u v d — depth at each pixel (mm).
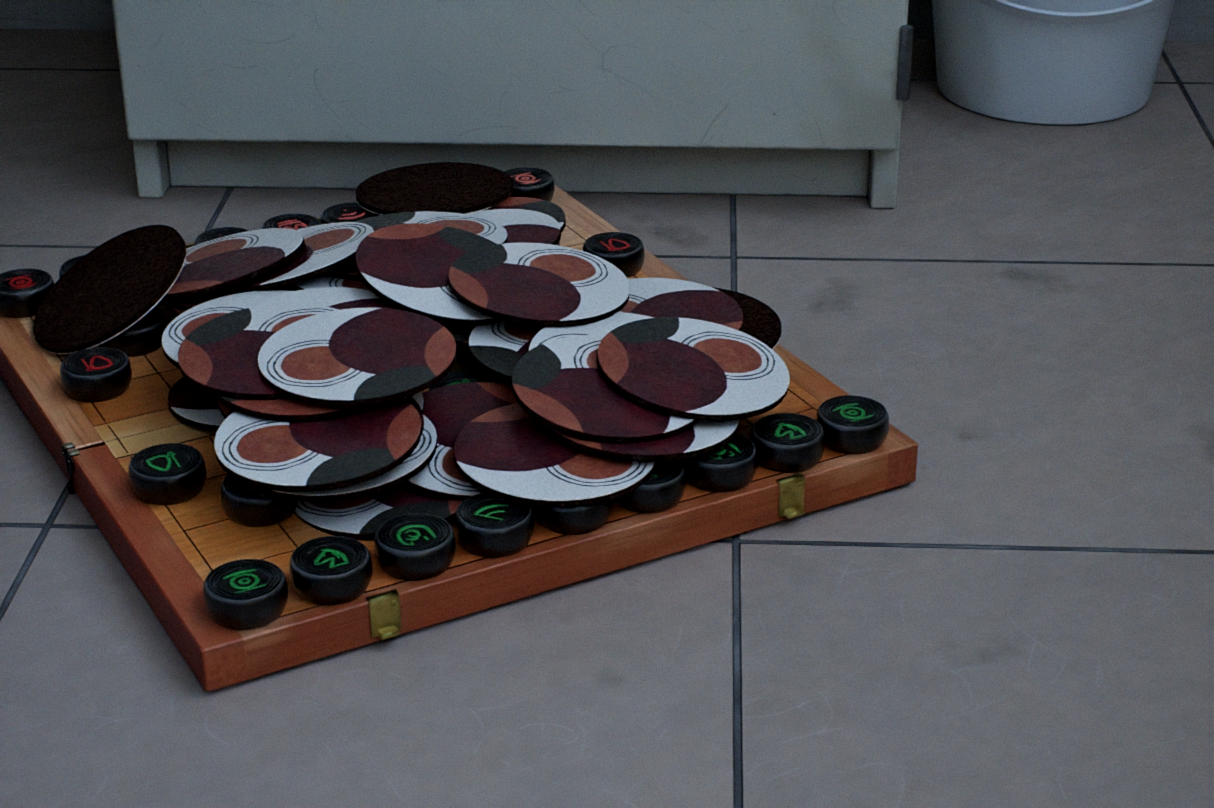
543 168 1386
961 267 1286
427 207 1254
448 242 1148
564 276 1121
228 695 901
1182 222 1345
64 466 1058
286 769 856
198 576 939
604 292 1108
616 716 887
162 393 1094
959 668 916
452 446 1012
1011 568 986
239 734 877
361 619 922
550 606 960
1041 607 957
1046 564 989
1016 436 1098
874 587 973
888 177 1355
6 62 1631
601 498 961
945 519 1026
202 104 1338
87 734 878
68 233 1338
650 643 934
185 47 1321
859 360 1176
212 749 868
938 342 1195
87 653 929
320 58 1319
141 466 997
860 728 878
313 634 913
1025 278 1271
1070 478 1060
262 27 1312
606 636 939
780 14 1291
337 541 936
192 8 1309
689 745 869
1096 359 1176
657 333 1066
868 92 1311
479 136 1338
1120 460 1076
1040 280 1268
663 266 1231
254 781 850
